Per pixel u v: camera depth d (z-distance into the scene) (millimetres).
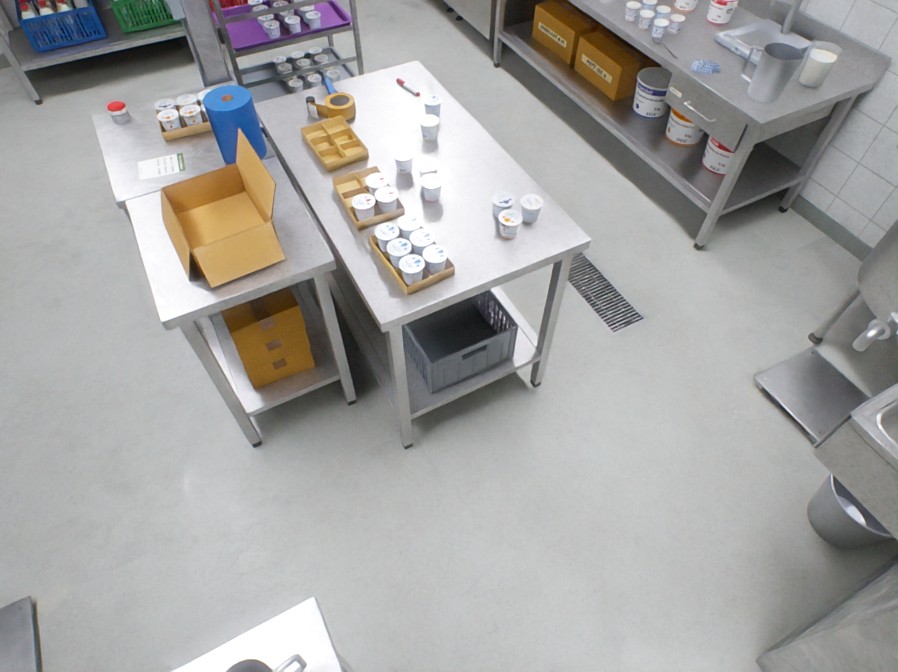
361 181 1928
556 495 2168
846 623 1461
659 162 2990
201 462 2239
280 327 1960
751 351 2574
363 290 1640
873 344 2602
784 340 2612
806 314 2705
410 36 4289
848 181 2831
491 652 1852
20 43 3692
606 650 1858
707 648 1863
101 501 2143
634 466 2240
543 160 3398
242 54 2632
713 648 1863
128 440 2294
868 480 1443
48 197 3172
